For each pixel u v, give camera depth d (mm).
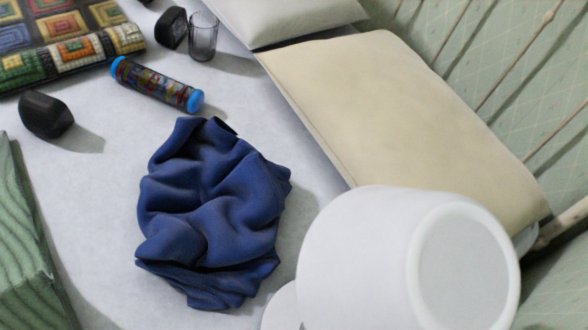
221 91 822
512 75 862
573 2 687
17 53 686
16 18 785
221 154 648
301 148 776
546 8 739
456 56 973
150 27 898
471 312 259
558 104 790
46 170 611
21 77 671
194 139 681
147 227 549
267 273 562
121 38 776
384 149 658
